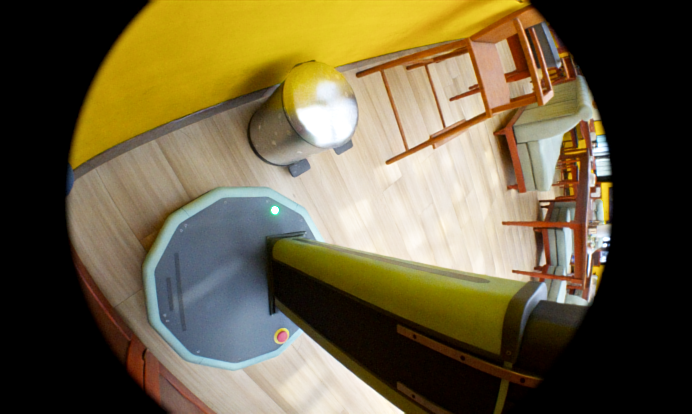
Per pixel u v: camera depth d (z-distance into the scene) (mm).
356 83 1211
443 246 1624
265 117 715
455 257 1718
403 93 1432
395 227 1342
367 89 1255
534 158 2041
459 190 1781
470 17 1110
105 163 619
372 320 329
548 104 2155
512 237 2481
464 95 1659
